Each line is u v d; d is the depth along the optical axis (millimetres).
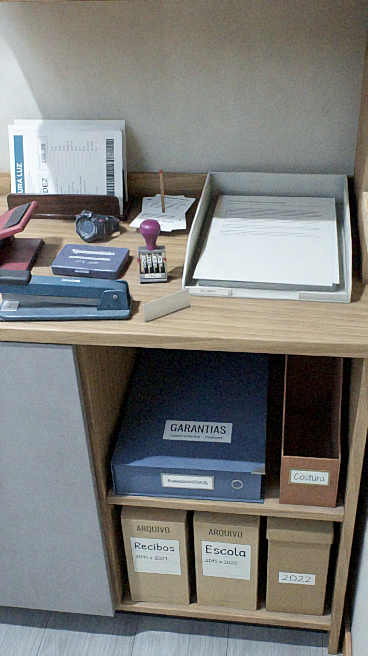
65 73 1332
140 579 1446
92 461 1251
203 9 1239
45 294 1092
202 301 1128
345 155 1348
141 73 1314
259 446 1292
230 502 1288
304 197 1362
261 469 1246
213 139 1365
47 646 1522
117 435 1386
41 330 1086
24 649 1519
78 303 1103
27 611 1591
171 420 1356
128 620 1563
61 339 1090
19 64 1334
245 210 1327
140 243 1287
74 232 1332
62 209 1363
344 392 1358
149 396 1415
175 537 1362
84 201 1347
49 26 1289
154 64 1302
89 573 1406
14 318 1098
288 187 1371
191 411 1374
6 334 1098
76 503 1297
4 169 1457
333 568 1434
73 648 1516
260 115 1328
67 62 1321
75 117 1377
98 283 1089
